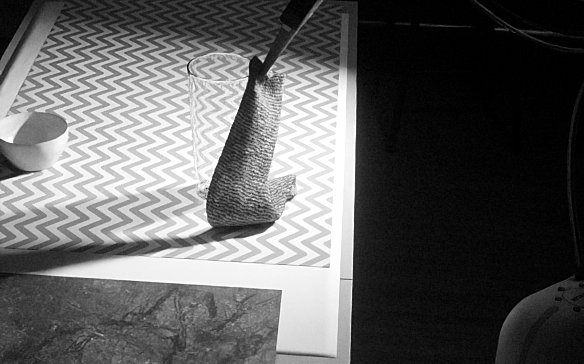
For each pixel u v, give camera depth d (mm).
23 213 1730
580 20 3982
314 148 1873
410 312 3078
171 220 1713
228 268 1621
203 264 1628
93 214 1727
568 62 4059
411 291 3149
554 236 3351
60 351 1480
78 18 2269
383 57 3919
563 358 1216
